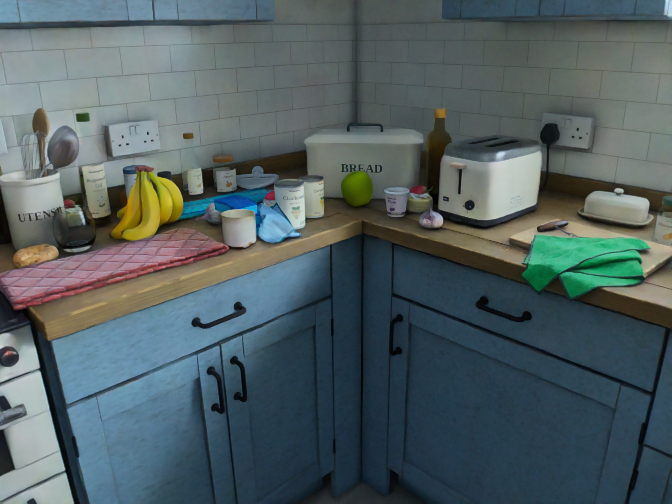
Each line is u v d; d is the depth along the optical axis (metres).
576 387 1.209
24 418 1.031
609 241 1.192
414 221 1.477
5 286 1.069
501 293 1.287
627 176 1.574
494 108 1.818
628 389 1.124
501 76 1.771
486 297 1.320
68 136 1.224
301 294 1.457
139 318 1.146
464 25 1.815
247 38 1.825
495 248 1.283
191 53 1.703
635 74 1.488
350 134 1.662
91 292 1.087
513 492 1.424
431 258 1.410
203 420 1.342
